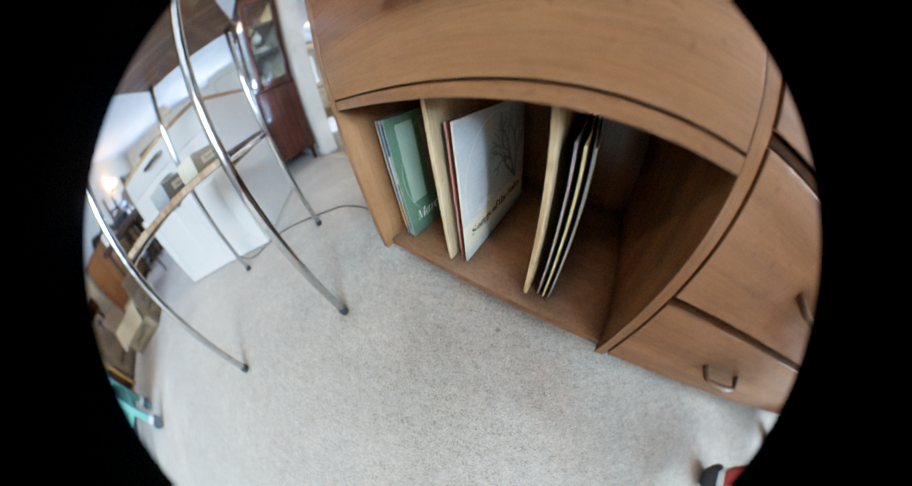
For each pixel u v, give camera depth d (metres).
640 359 0.255
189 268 0.645
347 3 0.152
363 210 0.882
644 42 0.066
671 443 0.164
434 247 0.556
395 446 0.302
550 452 0.259
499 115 0.391
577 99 0.133
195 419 0.205
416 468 0.267
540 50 0.120
